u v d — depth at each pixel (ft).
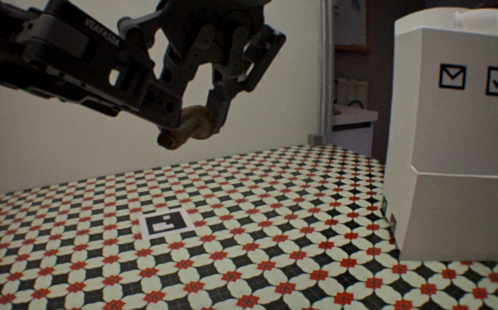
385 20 6.361
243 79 0.813
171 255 1.427
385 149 7.568
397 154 1.457
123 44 0.365
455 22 1.133
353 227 1.618
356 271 1.252
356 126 4.431
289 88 3.066
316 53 3.076
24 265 1.273
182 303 1.109
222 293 1.168
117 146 2.520
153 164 2.708
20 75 0.369
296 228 1.646
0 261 1.280
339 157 2.859
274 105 3.052
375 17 6.210
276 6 2.734
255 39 0.760
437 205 1.164
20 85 0.371
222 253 1.443
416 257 1.265
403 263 1.267
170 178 2.453
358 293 1.116
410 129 1.250
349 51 6.167
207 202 2.004
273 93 3.007
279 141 3.203
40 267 1.273
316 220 1.720
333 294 1.127
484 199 1.099
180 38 0.606
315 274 1.258
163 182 2.371
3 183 2.152
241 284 1.220
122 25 0.546
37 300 1.052
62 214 1.832
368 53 6.411
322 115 3.215
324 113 3.185
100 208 1.927
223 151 2.967
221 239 1.565
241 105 2.902
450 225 1.176
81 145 2.380
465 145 1.145
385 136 7.425
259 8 0.667
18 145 2.137
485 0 5.155
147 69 0.418
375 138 7.273
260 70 0.799
